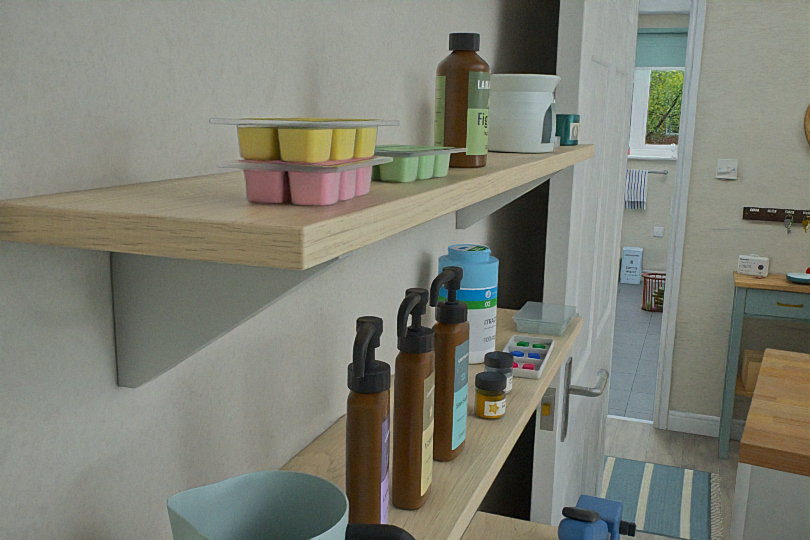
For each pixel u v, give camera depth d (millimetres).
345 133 436
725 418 3467
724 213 3559
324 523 491
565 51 1268
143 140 521
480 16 1239
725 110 3480
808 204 3435
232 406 655
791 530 1378
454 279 738
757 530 1404
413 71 982
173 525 449
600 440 2207
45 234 398
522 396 938
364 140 457
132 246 381
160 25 526
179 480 594
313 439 807
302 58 713
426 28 1012
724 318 3642
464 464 757
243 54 623
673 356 3754
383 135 909
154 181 528
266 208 405
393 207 447
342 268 836
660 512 3020
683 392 3769
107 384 510
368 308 914
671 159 6859
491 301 1045
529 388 966
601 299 1895
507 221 1547
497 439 815
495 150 959
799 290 3261
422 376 645
